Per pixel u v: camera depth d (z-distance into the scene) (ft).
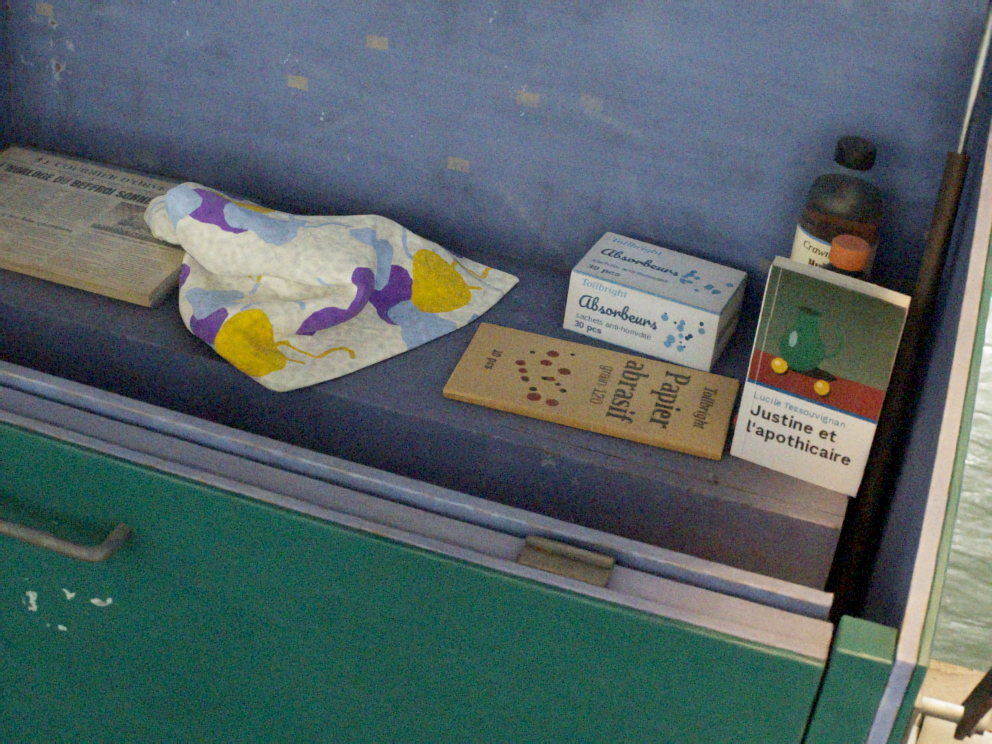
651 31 4.306
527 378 4.181
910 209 4.312
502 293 4.603
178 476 2.818
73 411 2.984
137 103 5.005
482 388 4.118
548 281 4.718
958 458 2.785
